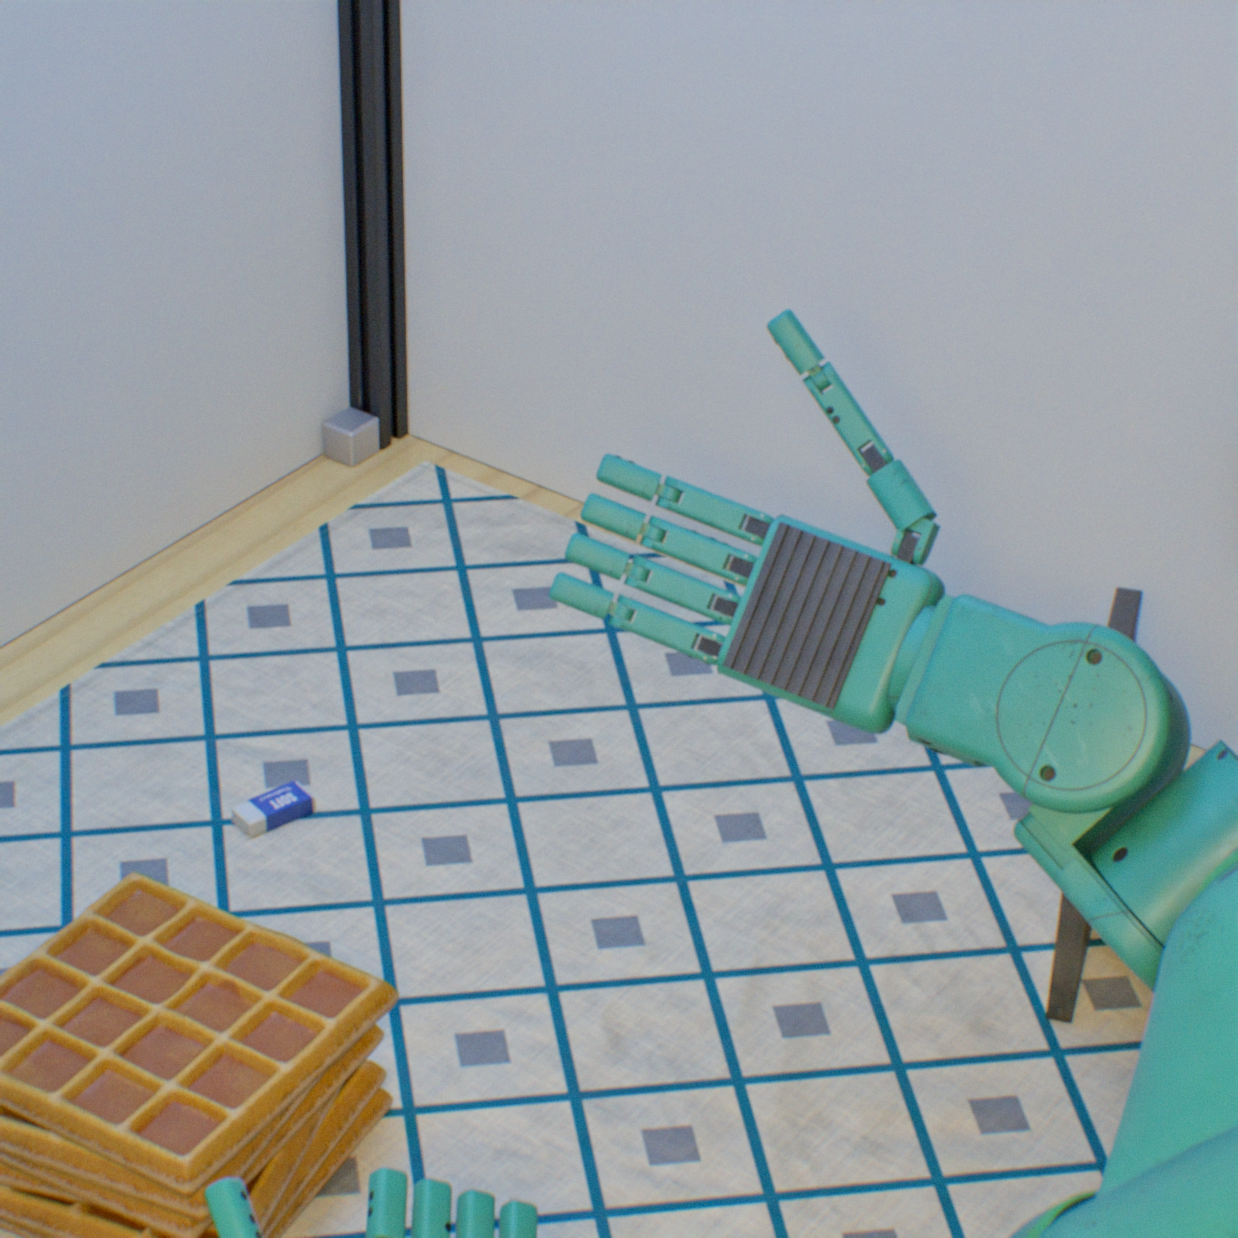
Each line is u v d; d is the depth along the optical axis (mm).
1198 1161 744
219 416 1962
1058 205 1693
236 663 1853
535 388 2002
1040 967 1627
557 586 1415
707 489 1949
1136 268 1681
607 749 1786
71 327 1815
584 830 1719
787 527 1392
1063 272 1711
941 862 1702
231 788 1745
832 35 1734
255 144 1898
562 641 1881
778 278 1837
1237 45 1583
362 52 1920
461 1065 1551
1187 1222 727
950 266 1756
